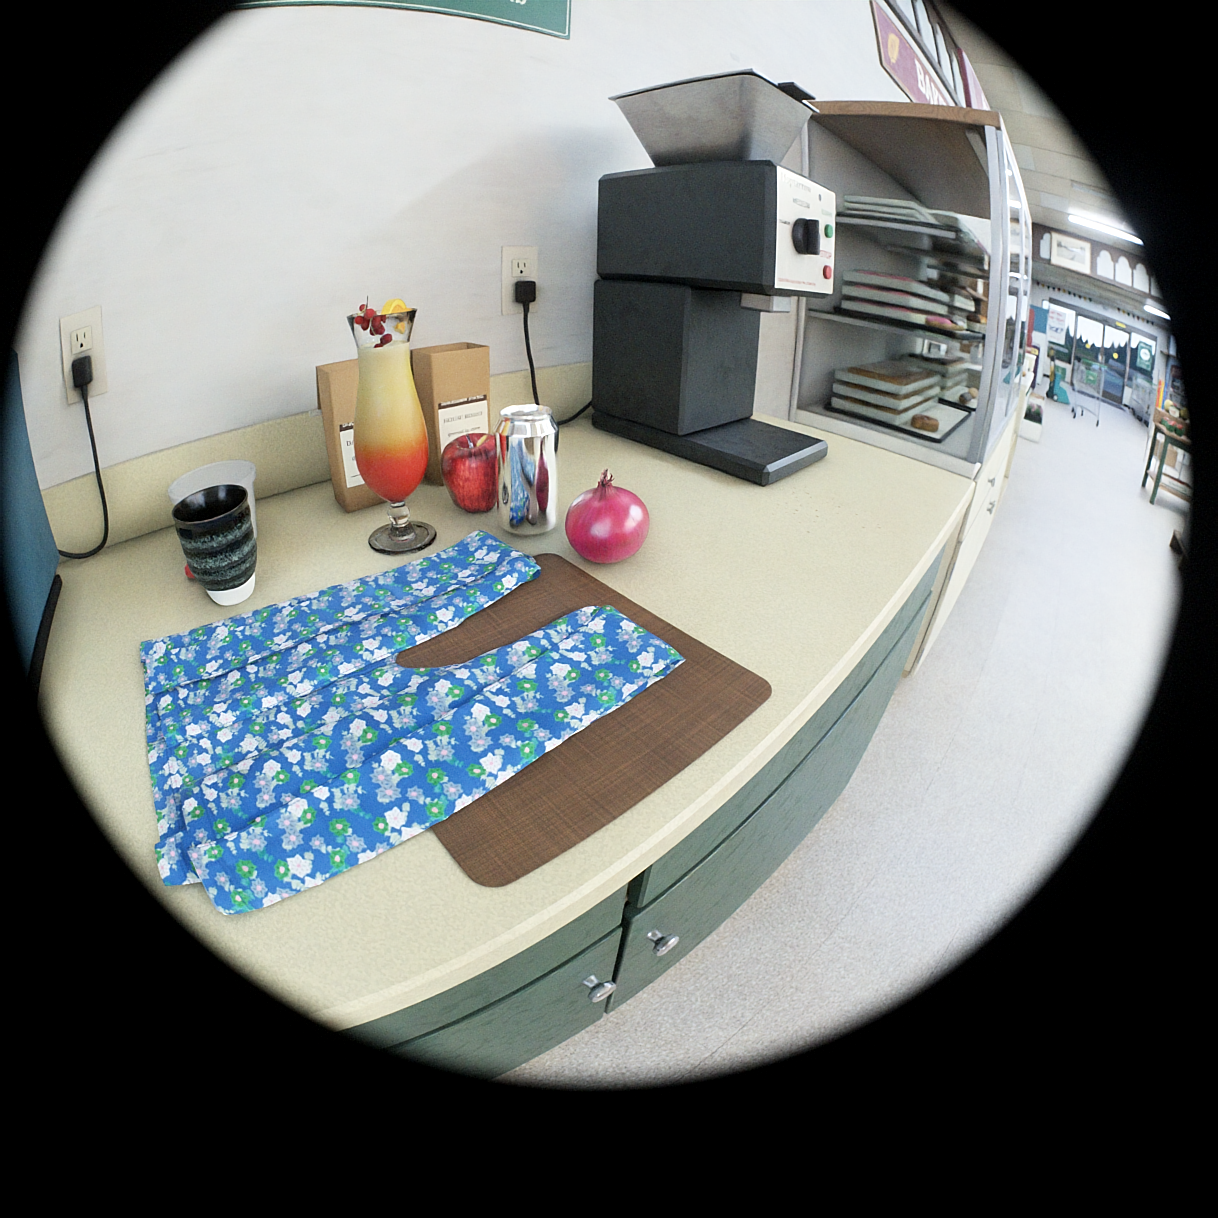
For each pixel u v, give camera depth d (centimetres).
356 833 22.6
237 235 52.3
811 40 115.6
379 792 25.4
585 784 28.5
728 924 84.1
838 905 83.6
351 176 59.9
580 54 74.2
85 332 40.4
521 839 24.6
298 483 67.4
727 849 45.4
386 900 19.8
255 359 60.1
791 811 62.0
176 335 51.0
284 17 41.0
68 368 39.9
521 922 19.7
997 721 127.0
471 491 59.2
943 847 90.6
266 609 40.9
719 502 66.2
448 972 16.6
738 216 61.6
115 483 47.8
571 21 69.9
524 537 57.2
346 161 58.4
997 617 179.2
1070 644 152.8
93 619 35.2
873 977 62.2
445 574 47.7
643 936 41.2
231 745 27.0
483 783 27.3
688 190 65.8
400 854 22.7
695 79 58.4
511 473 53.8
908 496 68.8
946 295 155.2
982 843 87.1
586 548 49.5
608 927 33.4
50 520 40.7
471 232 75.5
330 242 61.8
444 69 61.1
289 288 60.2
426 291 74.2
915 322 124.5
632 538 49.4
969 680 148.0
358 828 22.9
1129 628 150.4
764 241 60.1
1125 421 696.3
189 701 29.3
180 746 25.4
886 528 59.6
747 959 74.6
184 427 55.3
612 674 36.0
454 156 68.7
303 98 49.9
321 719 31.1
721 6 89.2
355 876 20.7
